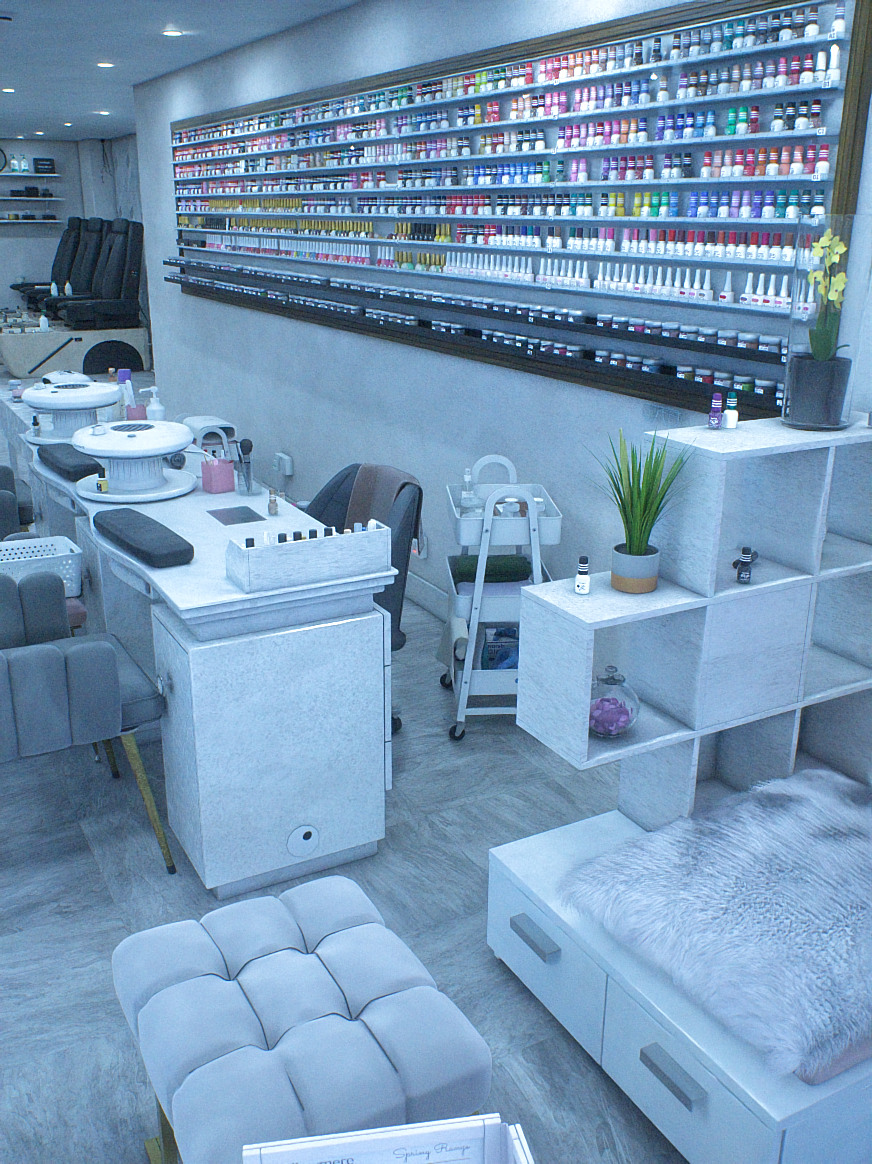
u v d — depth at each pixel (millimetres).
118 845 2763
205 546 2647
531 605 2078
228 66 5477
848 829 1981
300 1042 1494
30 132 11408
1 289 12811
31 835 2804
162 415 3900
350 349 4701
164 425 3153
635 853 1964
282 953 1674
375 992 1598
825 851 1909
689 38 2639
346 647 2485
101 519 2708
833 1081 1666
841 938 1724
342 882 1857
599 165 3040
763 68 2480
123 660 2700
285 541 2365
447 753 3243
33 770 3128
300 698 2465
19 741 2363
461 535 3111
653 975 1894
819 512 2138
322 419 5092
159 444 2997
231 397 6225
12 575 2957
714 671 2118
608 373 2983
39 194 12716
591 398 3247
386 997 1584
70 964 2327
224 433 5220
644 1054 1811
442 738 3335
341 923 1748
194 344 6702
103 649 2371
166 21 4602
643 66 2755
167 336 7209
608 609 1987
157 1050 1506
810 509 2157
